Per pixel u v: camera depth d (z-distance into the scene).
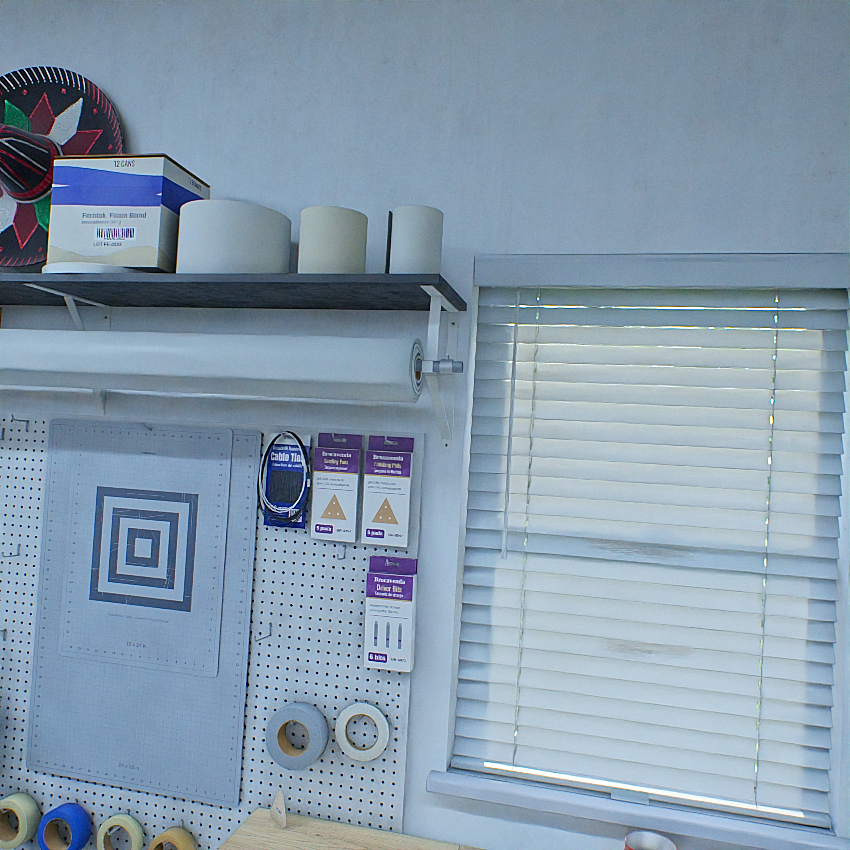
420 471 1.719
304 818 1.736
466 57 1.757
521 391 1.731
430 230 1.515
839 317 1.582
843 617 1.540
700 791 1.598
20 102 2.037
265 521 1.788
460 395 1.729
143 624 1.860
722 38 1.622
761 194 1.591
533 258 1.692
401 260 1.513
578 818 1.631
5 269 2.045
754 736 1.578
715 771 1.594
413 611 1.682
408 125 1.785
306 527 1.781
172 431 1.863
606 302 1.688
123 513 1.887
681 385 1.639
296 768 1.693
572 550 1.686
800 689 1.570
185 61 1.936
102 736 1.878
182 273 1.576
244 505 1.811
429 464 1.741
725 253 1.605
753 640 1.597
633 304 1.671
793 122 1.581
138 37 1.973
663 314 1.668
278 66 1.872
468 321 1.732
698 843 1.571
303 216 1.589
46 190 1.962
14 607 1.967
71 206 1.687
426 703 1.721
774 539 1.595
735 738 1.601
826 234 1.558
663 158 1.642
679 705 1.616
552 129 1.702
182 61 1.938
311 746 1.690
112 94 1.985
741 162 1.603
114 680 1.877
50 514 1.941
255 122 1.882
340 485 1.741
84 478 1.918
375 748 1.690
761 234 1.588
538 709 1.703
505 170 1.725
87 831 1.855
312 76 1.849
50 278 1.654
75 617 1.907
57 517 1.935
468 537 1.748
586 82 1.688
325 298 1.672
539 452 1.711
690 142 1.629
